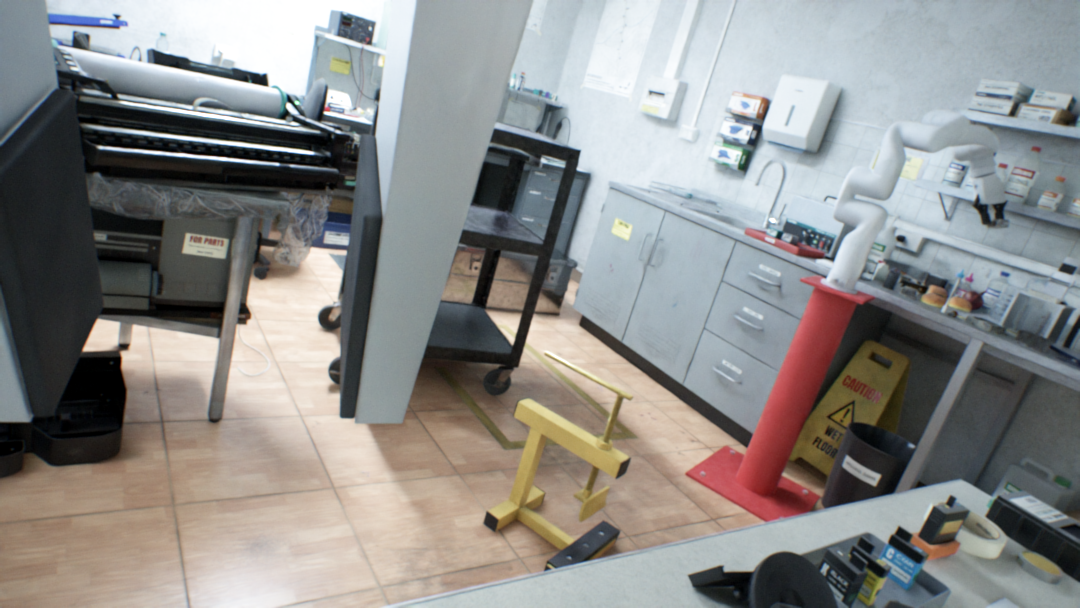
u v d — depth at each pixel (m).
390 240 0.072
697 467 2.592
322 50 4.265
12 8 0.065
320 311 2.853
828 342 2.338
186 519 1.616
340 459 2.022
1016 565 0.842
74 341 0.083
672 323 3.240
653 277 3.366
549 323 3.831
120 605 1.345
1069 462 2.460
